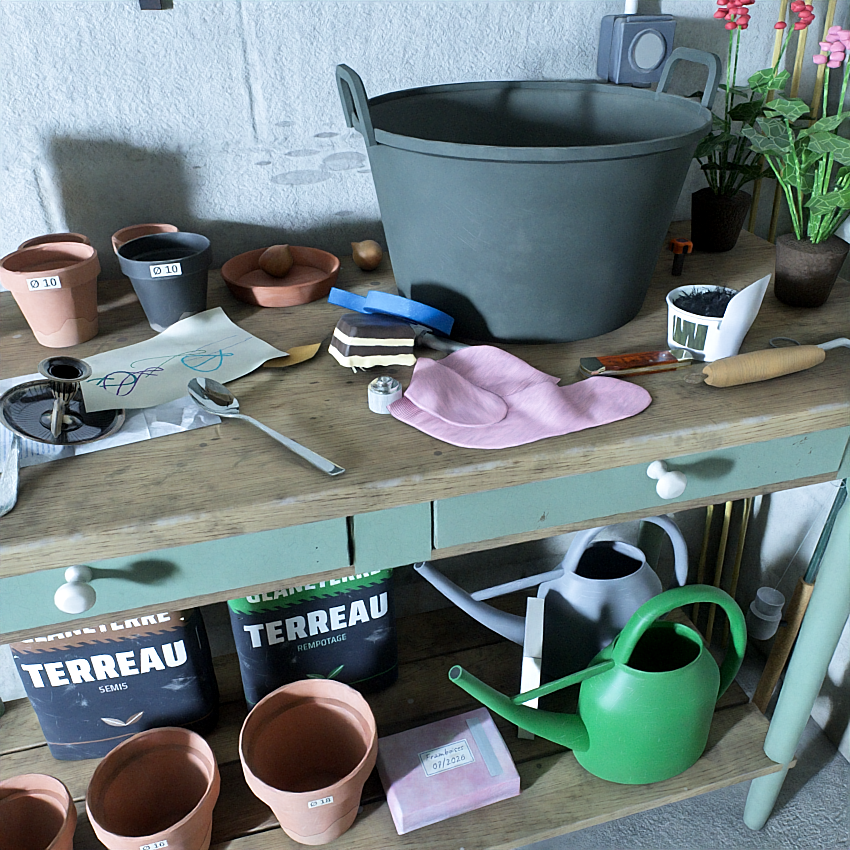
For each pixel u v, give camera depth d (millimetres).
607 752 1116
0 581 657
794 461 850
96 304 876
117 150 965
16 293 823
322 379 793
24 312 842
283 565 730
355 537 742
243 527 625
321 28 958
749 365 757
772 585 1503
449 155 729
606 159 718
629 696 1069
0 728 1235
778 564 1473
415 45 997
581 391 759
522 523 786
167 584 705
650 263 863
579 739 1120
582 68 1070
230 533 625
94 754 1176
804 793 1322
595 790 1135
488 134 1045
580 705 1133
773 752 1167
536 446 685
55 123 932
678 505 841
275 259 990
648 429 707
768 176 992
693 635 1123
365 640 1210
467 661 1340
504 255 787
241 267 1020
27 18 873
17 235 982
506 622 1257
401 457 673
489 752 1141
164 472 657
